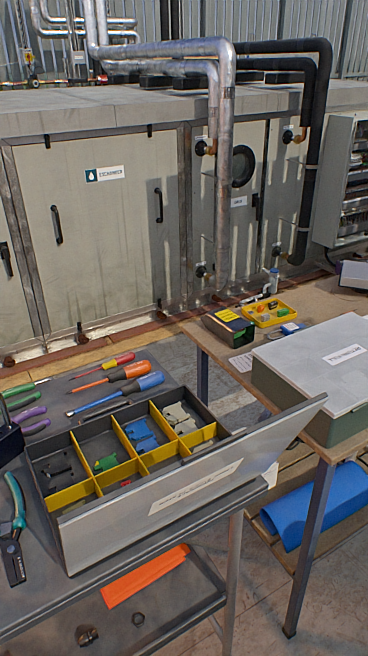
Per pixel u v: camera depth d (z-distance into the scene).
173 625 0.929
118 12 4.663
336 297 1.283
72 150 1.976
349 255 3.373
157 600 0.972
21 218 1.998
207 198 2.457
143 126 2.090
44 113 1.807
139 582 1.002
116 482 0.759
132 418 0.883
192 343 2.489
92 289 2.350
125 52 2.640
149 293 2.552
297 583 1.078
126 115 1.978
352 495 1.223
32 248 2.086
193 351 2.421
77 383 1.001
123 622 0.936
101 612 0.954
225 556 1.423
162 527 0.675
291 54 5.493
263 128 2.435
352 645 1.201
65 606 0.615
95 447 0.829
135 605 0.965
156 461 0.791
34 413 0.892
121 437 0.824
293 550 1.125
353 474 1.257
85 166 2.037
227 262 2.409
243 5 5.301
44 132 1.839
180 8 3.392
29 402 0.932
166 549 0.682
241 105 2.246
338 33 6.152
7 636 0.579
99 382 0.980
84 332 2.450
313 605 1.290
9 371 2.261
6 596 0.605
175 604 0.964
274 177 2.631
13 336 2.241
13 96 2.253
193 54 2.082
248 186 2.563
